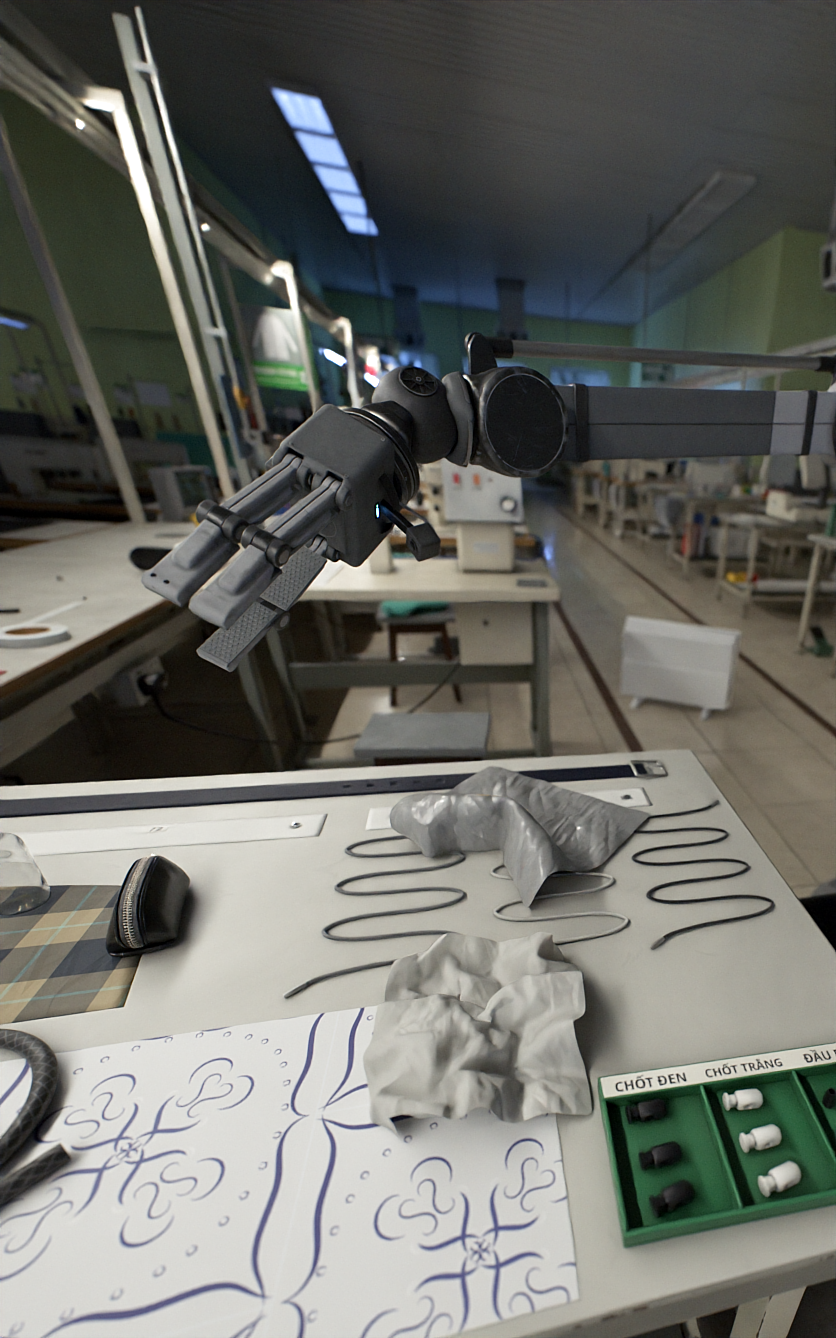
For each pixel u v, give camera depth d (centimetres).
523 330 1705.3
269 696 313.2
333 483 51.6
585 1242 37.0
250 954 55.5
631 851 72.9
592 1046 49.0
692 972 56.6
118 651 155.8
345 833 72.8
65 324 249.3
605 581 620.2
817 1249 37.4
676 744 289.7
